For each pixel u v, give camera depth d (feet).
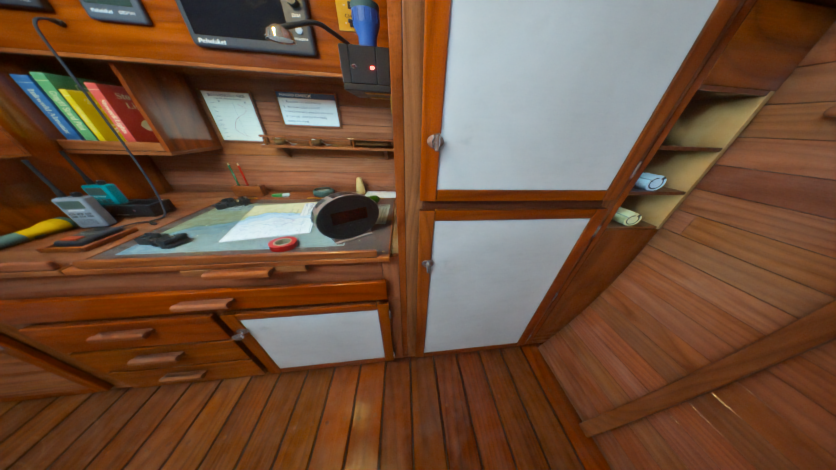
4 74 1.858
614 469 2.302
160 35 1.748
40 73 1.892
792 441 1.447
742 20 1.234
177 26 1.731
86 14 1.636
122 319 1.960
